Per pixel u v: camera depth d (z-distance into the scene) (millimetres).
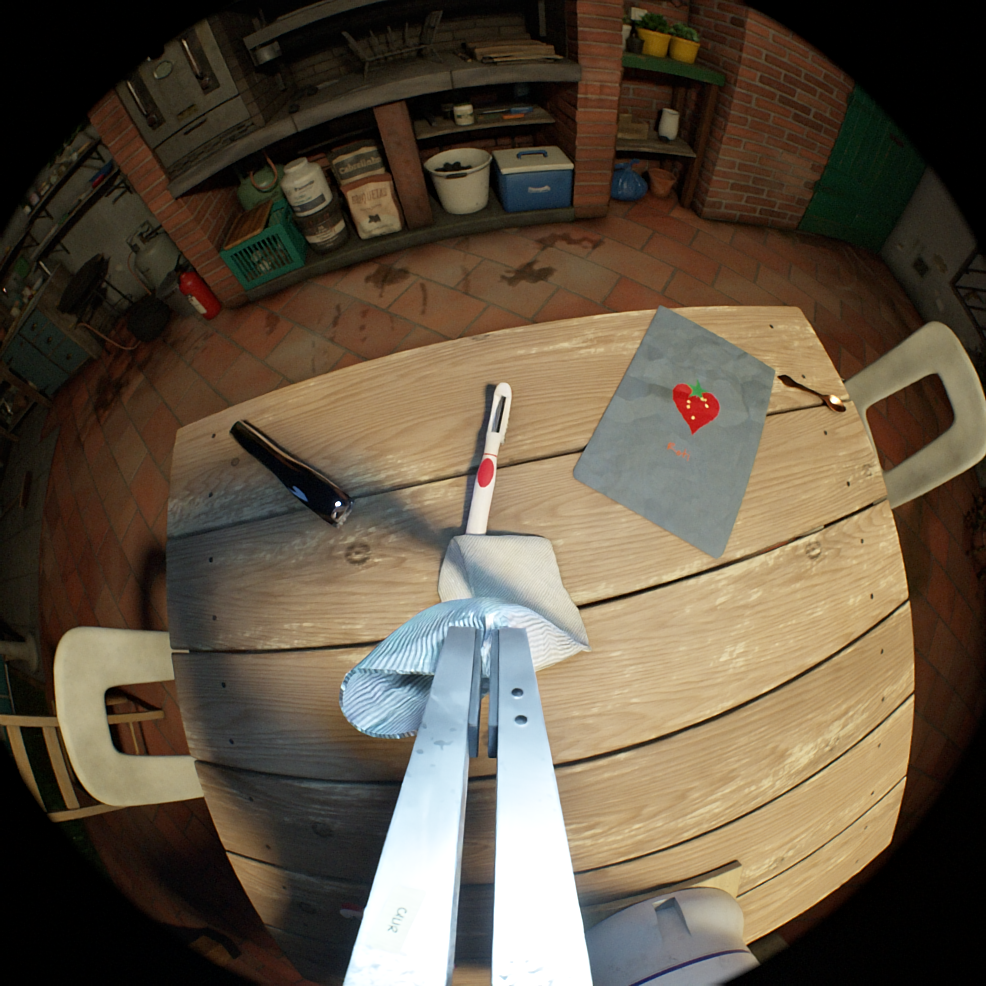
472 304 1456
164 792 371
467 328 1422
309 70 942
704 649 307
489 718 70
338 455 399
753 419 369
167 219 995
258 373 1469
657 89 1110
